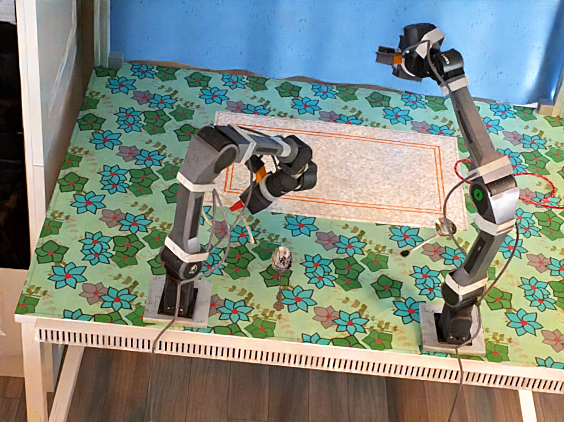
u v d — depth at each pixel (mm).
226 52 3218
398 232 2766
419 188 2907
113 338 2410
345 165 2950
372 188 2886
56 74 2918
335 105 3172
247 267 2608
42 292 2474
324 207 2804
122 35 3184
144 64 3230
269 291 2554
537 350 2500
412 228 2784
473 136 2216
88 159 2859
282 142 2425
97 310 2449
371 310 2541
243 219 2625
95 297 2479
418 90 3258
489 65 3213
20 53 2570
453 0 3065
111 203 2734
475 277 2359
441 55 2221
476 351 2456
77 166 2832
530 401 3224
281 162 2484
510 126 3185
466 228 2801
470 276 2354
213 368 3482
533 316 2584
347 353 2434
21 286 3056
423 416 3423
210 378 3449
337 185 2880
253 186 2528
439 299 2594
